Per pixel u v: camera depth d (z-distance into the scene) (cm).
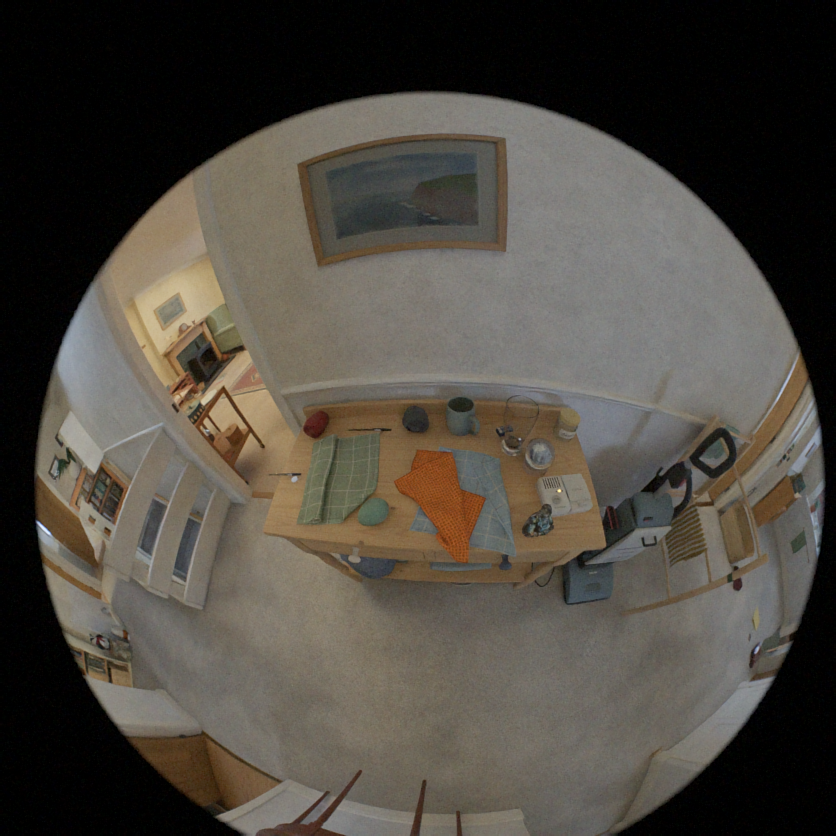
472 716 88.4
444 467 66.2
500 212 27.0
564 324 49.8
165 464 91.2
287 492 66.8
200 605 110.1
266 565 135.1
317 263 37.9
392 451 71.7
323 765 67.2
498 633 112.0
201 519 201.3
